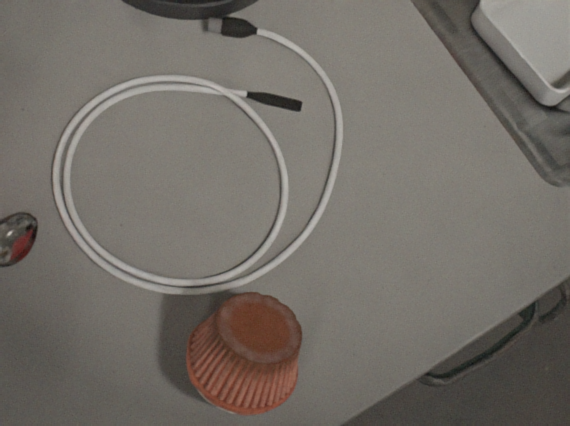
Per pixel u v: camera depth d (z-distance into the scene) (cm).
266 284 74.6
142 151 78.5
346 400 71.0
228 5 83.5
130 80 80.7
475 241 78.0
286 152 79.8
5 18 82.5
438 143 81.7
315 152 80.1
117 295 72.9
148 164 78.0
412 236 77.6
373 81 83.7
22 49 81.4
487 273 76.8
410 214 78.5
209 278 73.8
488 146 82.0
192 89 81.0
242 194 77.8
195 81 81.1
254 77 82.6
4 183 75.9
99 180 76.9
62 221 75.0
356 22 86.2
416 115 82.6
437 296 75.5
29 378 69.1
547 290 76.8
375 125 81.8
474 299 75.7
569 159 82.0
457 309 75.2
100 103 80.0
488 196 79.9
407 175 80.0
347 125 81.5
